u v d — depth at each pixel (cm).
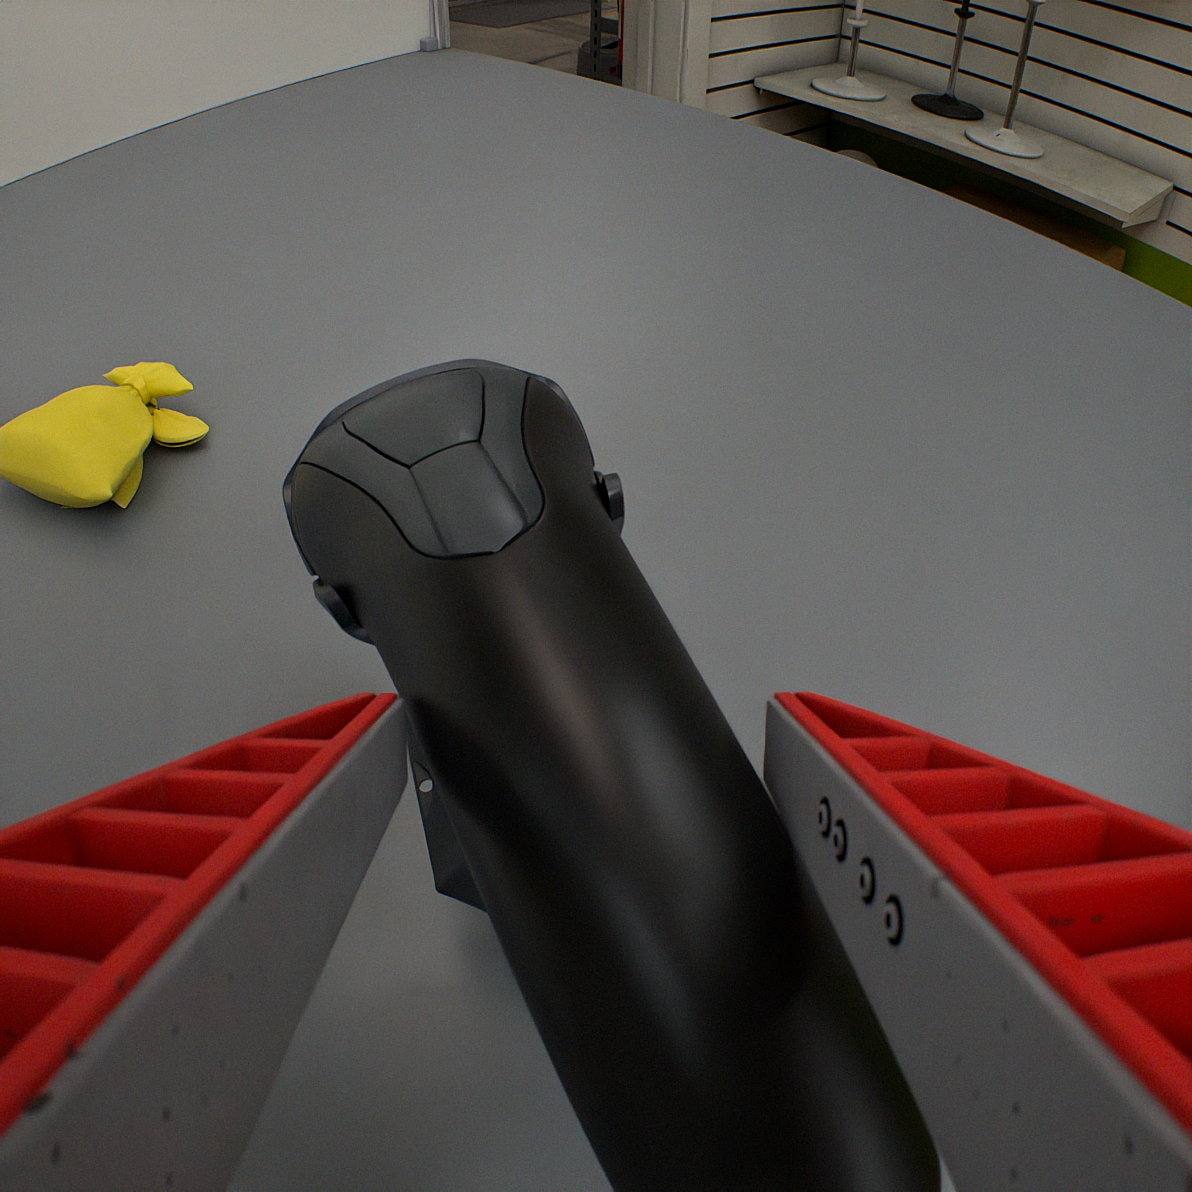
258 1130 24.8
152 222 72.1
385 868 31.6
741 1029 8.0
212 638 38.9
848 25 181.8
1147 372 56.7
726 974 8.2
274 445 48.6
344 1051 26.9
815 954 8.6
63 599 40.4
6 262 68.8
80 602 40.3
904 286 62.9
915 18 169.5
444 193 73.4
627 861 8.8
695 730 9.9
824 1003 8.3
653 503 45.4
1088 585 41.9
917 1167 7.7
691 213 70.6
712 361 54.6
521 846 9.3
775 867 9.1
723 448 48.6
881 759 8.7
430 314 58.4
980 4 157.3
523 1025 27.8
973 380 54.3
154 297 61.6
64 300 62.4
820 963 8.6
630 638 10.5
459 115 89.6
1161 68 139.0
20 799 32.7
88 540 43.3
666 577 41.8
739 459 47.9
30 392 53.3
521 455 13.3
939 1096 5.1
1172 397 54.7
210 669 37.7
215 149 85.5
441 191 73.7
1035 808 6.6
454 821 10.3
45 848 6.0
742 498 45.7
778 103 184.1
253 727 35.7
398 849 32.2
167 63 89.9
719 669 38.2
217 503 45.2
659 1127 7.8
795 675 38.0
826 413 51.1
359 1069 26.5
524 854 9.2
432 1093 26.1
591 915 8.7
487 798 9.7
